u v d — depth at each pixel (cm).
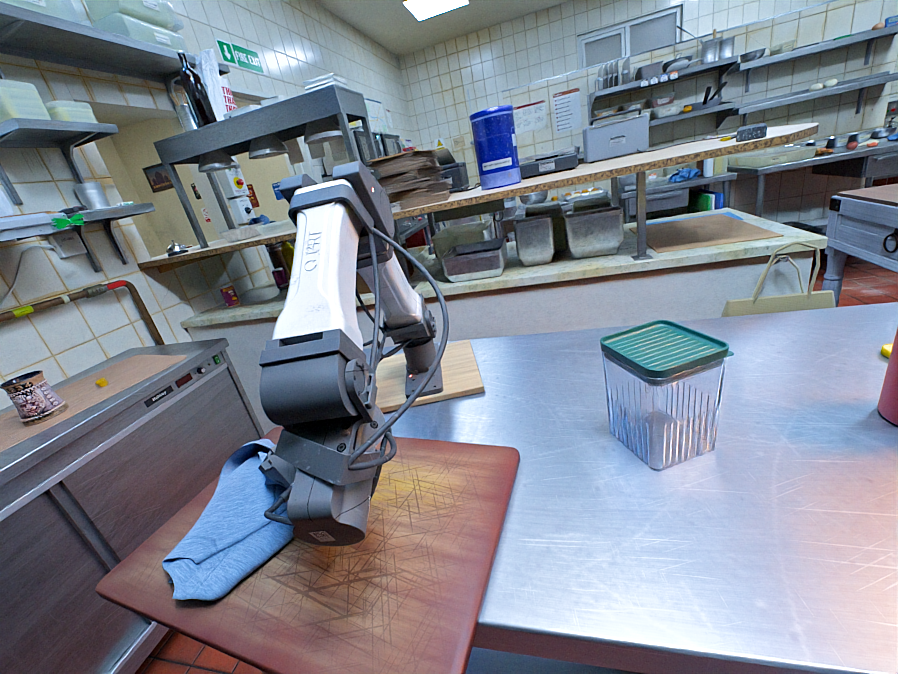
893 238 134.4
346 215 38.9
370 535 42.9
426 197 135.2
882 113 272.1
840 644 27.4
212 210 229.3
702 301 131.8
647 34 477.2
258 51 265.7
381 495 48.2
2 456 94.4
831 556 32.7
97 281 158.5
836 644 27.4
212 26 229.2
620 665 31.3
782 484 39.7
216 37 230.8
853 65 265.7
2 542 90.9
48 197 145.6
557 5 479.0
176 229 551.3
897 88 438.6
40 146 143.3
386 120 477.8
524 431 55.7
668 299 134.1
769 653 27.7
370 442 29.5
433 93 550.8
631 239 159.0
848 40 245.6
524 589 35.3
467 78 533.5
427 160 132.8
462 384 68.9
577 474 46.4
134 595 42.0
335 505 28.5
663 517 39.1
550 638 32.0
